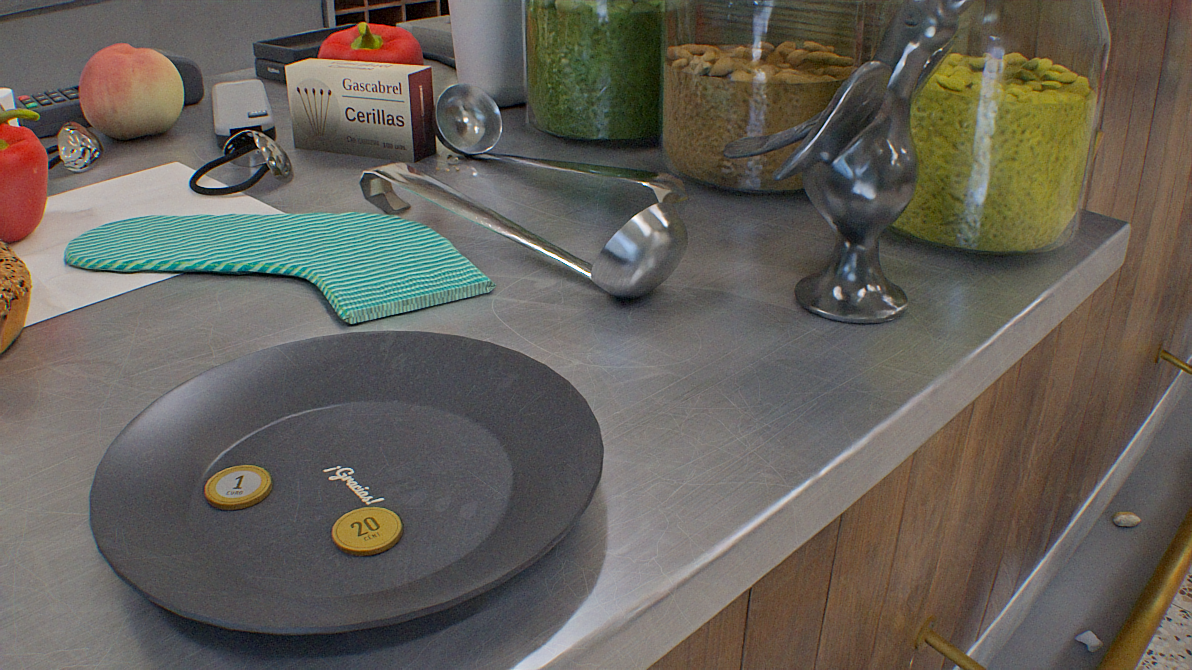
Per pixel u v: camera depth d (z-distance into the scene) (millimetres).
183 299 461
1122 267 1146
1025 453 1064
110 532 270
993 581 1173
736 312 443
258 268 484
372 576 277
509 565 259
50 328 434
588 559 291
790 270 486
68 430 353
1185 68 1124
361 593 271
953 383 395
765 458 338
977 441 905
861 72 355
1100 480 1520
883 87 373
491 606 272
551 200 583
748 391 379
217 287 474
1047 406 1067
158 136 745
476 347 374
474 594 250
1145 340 1430
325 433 346
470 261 499
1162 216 1253
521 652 256
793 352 408
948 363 398
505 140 704
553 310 446
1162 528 1578
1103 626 1374
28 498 313
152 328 433
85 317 444
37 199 526
